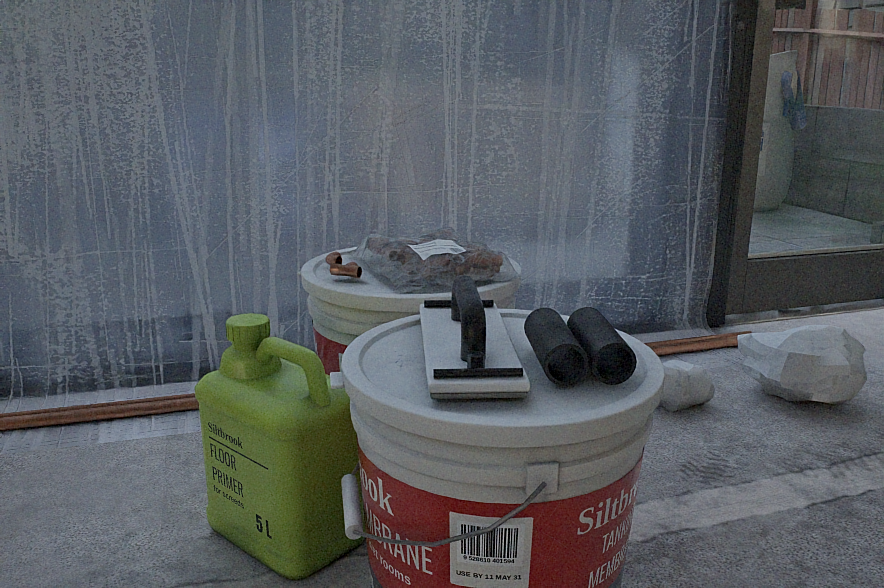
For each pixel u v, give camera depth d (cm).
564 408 66.8
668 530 98.7
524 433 62.4
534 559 67.8
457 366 70.5
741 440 123.0
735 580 88.6
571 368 72.7
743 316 184.5
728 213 170.5
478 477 64.7
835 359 131.0
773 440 123.0
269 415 83.6
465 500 66.2
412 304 97.7
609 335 71.7
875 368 153.2
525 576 68.4
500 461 64.4
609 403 67.8
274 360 93.4
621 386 71.5
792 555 93.2
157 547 94.3
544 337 72.8
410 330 86.6
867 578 88.5
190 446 120.1
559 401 68.2
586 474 65.9
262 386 89.1
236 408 87.0
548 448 64.3
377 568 77.1
